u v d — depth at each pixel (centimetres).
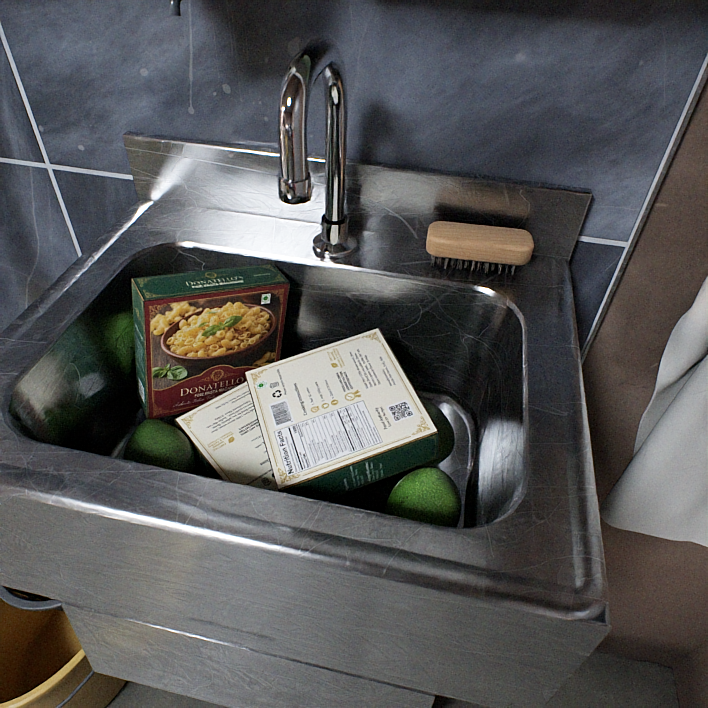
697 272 54.4
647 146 46.9
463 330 53.5
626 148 47.4
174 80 51.7
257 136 53.7
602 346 62.6
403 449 43.2
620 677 108.2
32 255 70.6
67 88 54.5
